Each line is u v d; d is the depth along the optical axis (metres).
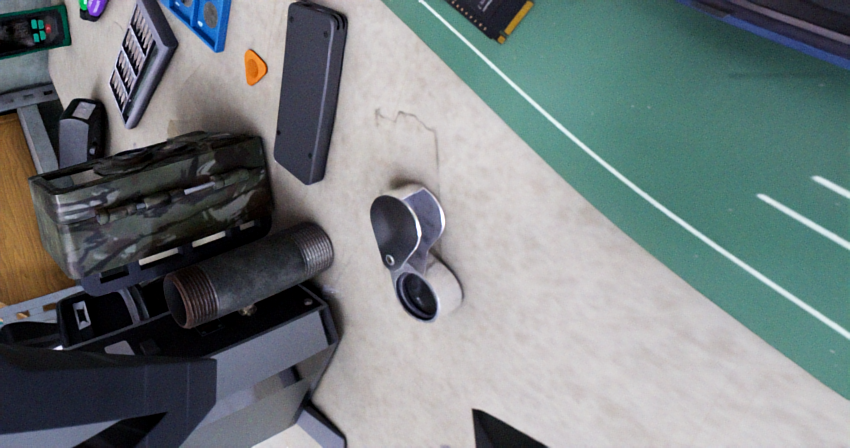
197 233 0.320
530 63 0.162
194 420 0.097
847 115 0.106
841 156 0.108
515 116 0.170
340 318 0.290
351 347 0.283
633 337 0.148
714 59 0.120
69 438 0.238
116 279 0.305
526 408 0.184
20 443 0.234
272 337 0.273
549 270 0.168
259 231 0.333
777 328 0.121
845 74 0.105
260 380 0.264
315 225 0.298
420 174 0.220
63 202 0.301
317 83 0.264
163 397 0.091
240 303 0.270
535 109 0.163
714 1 0.111
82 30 0.687
